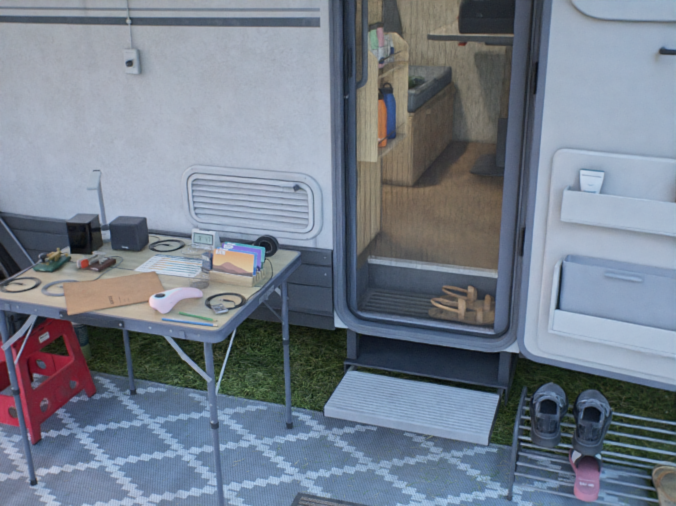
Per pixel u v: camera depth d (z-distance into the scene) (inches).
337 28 92.21
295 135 99.26
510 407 115.87
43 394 110.08
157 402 118.39
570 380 123.24
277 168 101.76
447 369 107.46
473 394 102.85
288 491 98.69
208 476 101.57
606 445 107.36
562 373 125.13
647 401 117.30
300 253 102.01
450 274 101.53
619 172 82.78
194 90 101.59
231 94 100.09
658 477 94.67
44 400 119.26
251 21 95.68
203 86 100.96
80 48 104.83
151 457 105.45
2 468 103.66
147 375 126.01
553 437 91.19
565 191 83.85
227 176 104.05
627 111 81.08
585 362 92.75
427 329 104.29
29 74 108.96
